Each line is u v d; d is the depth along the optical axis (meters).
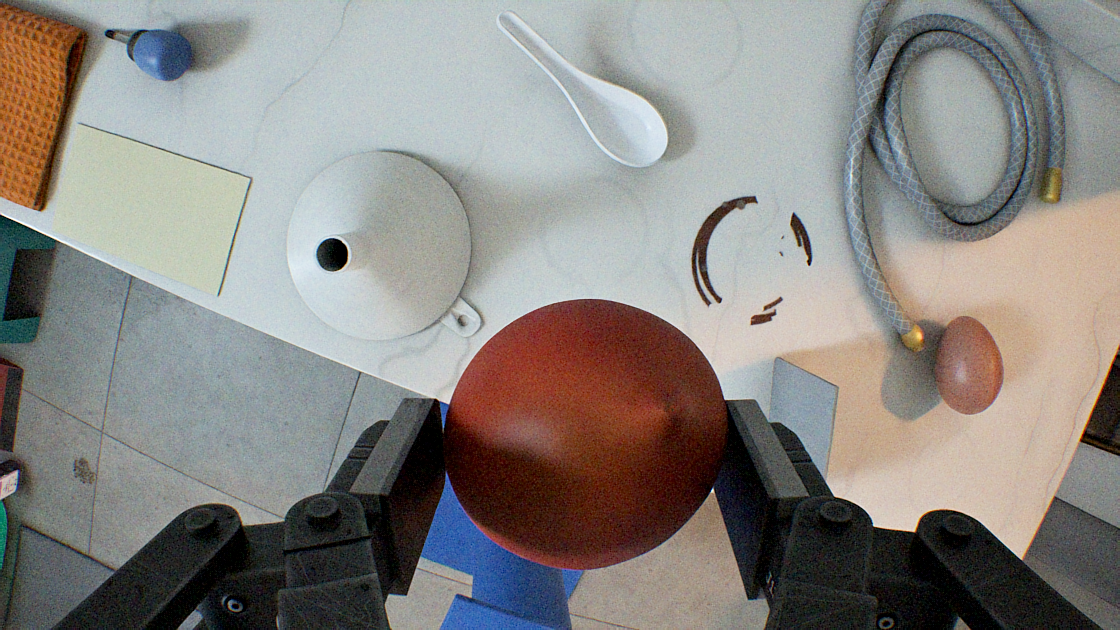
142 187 0.366
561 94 0.382
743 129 0.394
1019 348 0.437
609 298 0.403
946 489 0.449
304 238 0.357
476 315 0.396
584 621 1.386
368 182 0.352
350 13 0.364
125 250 0.371
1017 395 0.443
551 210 0.392
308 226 0.355
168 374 1.229
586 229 0.396
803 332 0.417
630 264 0.401
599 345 0.099
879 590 0.072
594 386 0.094
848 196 0.395
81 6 0.343
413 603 1.347
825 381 0.344
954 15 0.392
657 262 0.402
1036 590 0.058
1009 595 0.058
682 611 1.403
